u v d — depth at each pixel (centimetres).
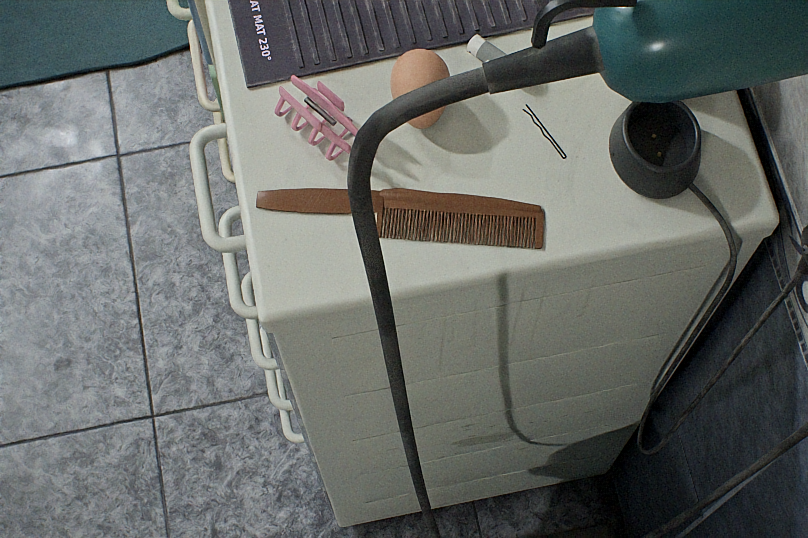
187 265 177.8
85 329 174.4
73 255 178.5
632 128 87.1
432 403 112.5
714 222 85.7
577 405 124.4
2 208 181.4
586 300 93.8
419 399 110.3
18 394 171.0
